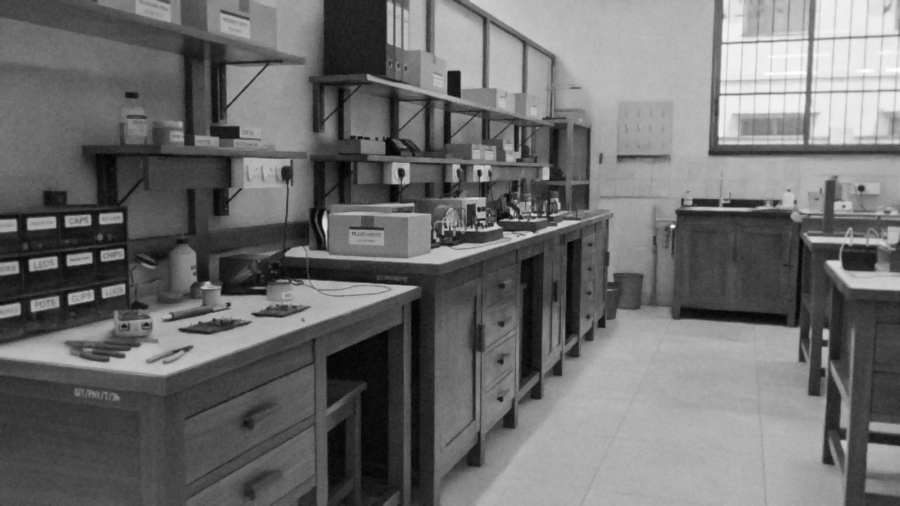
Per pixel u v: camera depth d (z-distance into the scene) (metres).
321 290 2.421
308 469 1.950
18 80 1.890
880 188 6.257
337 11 3.134
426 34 4.257
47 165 1.979
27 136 1.920
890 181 6.229
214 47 2.233
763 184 6.539
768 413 3.841
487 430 3.222
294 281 2.513
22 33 1.895
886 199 6.249
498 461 3.178
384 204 3.180
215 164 2.236
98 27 1.930
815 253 4.088
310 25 3.135
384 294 2.354
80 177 2.079
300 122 3.095
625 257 6.982
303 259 2.698
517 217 4.102
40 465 1.613
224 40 2.176
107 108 2.157
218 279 2.648
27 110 1.917
